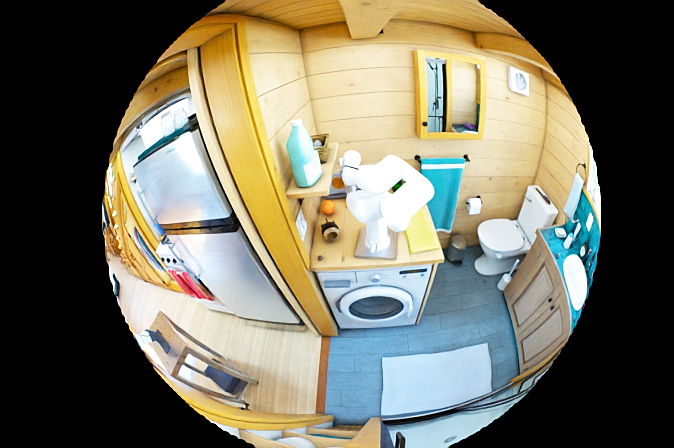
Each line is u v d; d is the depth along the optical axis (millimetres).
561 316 657
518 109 1149
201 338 1545
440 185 1546
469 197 1714
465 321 1512
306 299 1186
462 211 1815
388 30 941
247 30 434
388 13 379
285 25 733
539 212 1324
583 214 801
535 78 902
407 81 1165
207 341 1529
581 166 757
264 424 338
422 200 608
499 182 1593
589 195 681
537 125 1186
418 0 440
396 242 1081
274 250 914
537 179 1483
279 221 804
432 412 922
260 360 1436
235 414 275
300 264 969
